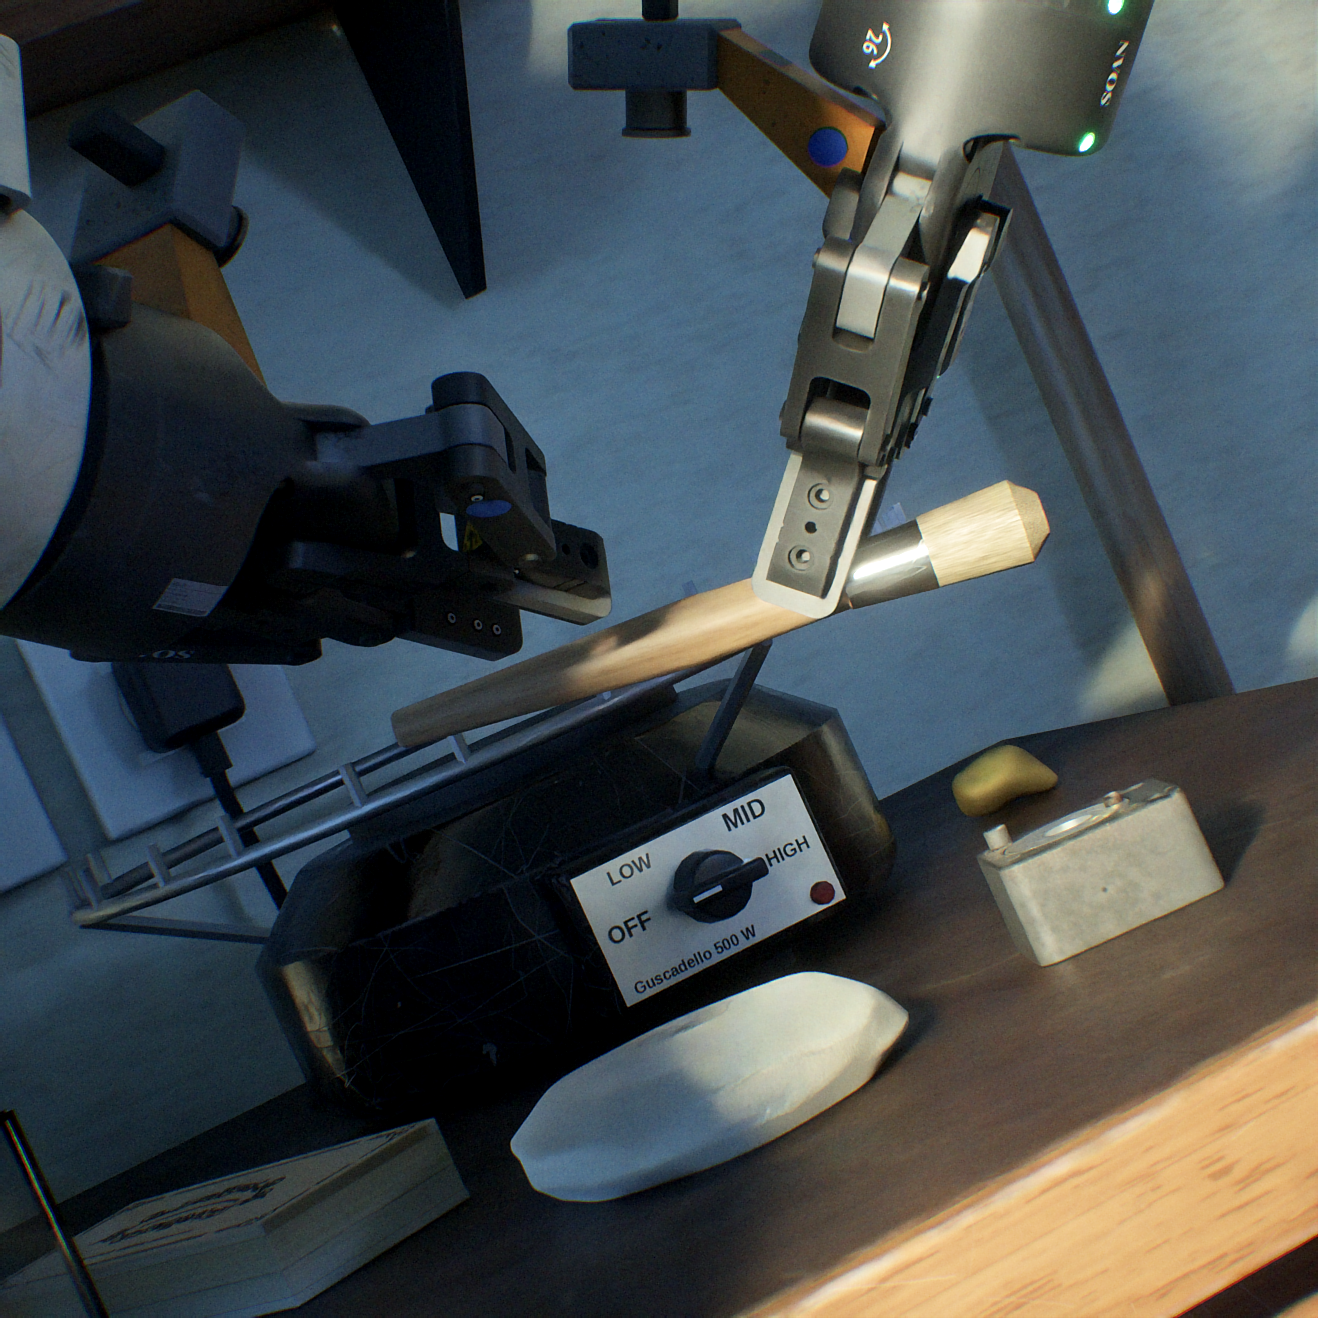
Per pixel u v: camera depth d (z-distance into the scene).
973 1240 0.703
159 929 1.149
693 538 1.417
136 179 0.810
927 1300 0.698
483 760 1.022
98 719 1.316
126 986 1.319
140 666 1.299
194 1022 1.326
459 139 1.333
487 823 1.087
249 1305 0.910
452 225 1.370
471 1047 1.079
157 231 0.801
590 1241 0.825
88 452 0.734
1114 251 1.497
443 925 1.074
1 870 1.298
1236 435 1.508
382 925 1.084
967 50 0.850
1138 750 1.245
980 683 1.454
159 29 1.268
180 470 0.746
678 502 1.416
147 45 1.289
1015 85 0.853
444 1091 1.090
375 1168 0.927
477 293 1.383
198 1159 1.252
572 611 0.862
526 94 1.411
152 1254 0.927
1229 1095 0.727
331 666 1.359
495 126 1.405
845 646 1.435
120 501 0.736
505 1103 1.079
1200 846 0.916
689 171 1.433
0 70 0.723
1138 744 1.260
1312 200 1.534
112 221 0.811
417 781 1.023
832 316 0.848
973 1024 0.883
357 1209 0.919
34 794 1.305
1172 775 1.151
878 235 0.848
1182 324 1.505
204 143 0.810
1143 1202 0.717
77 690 1.315
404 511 0.823
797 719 1.130
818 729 1.127
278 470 0.767
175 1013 1.324
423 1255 0.896
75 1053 1.309
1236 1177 0.725
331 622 0.838
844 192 0.881
